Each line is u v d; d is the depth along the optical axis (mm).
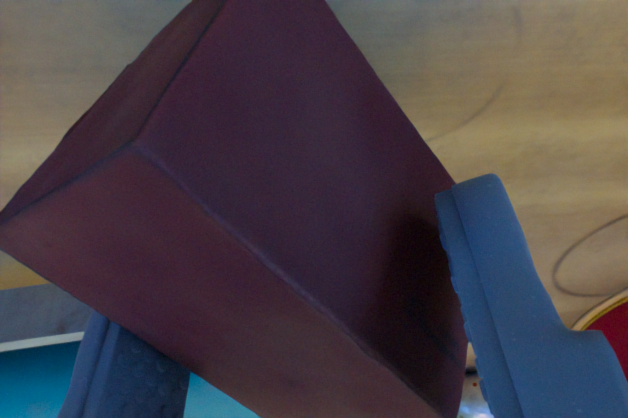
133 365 101
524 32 154
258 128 71
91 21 137
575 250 259
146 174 59
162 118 59
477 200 83
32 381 217
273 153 72
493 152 195
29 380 217
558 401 59
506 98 174
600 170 211
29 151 170
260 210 68
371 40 151
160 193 62
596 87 175
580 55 164
